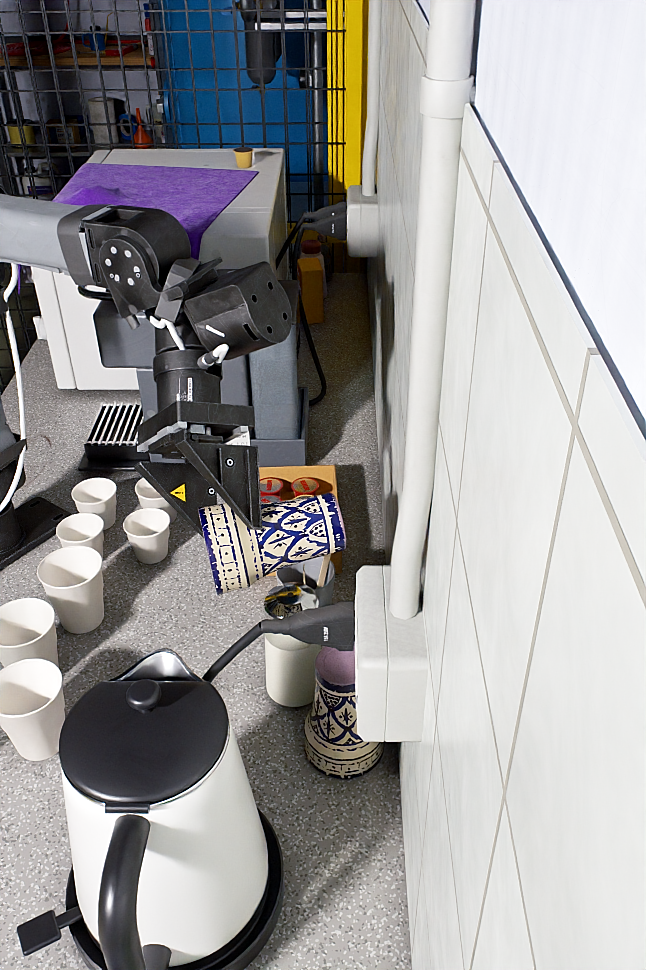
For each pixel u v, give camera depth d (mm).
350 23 1565
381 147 1168
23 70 1656
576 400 206
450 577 441
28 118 4300
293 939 698
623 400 178
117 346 1101
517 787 274
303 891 731
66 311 1311
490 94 352
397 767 830
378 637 570
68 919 672
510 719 286
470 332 373
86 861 611
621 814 173
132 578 1049
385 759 837
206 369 742
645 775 159
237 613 1000
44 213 746
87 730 597
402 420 779
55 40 3906
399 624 580
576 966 206
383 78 1113
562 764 219
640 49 176
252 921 685
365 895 728
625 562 170
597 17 206
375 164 1288
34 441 1297
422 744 591
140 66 4154
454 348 425
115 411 1311
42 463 1249
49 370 1476
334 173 1757
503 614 298
